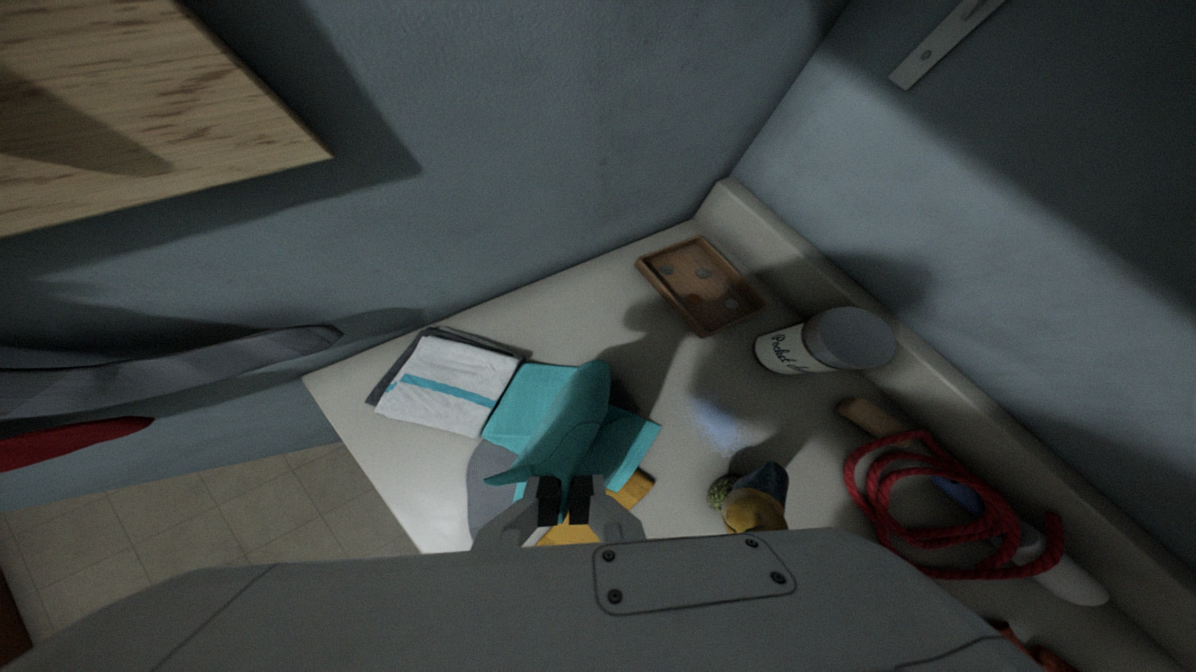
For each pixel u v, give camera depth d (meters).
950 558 0.365
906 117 0.249
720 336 0.425
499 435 0.325
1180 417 0.244
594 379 0.280
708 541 0.090
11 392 0.162
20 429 0.221
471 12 0.130
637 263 0.428
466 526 0.314
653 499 0.345
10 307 0.148
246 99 0.112
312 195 0.169
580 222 0.337
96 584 0.887
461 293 0.354
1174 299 0.209
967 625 0.066
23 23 0.079
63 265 0.143
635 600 0.071
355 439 0.327
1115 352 0.248
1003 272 0.267
